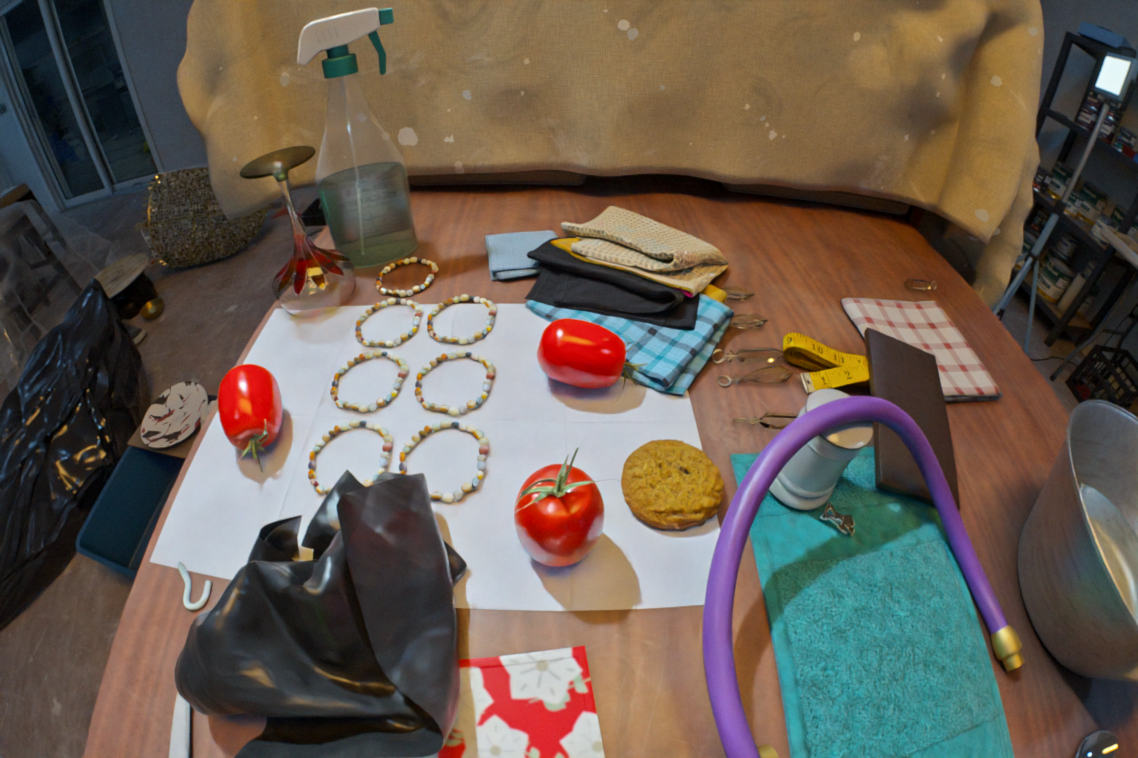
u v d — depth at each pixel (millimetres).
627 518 310
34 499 808
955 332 437
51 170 2613
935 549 273
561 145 597
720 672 198
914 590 254
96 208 2782
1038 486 303
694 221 603
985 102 436
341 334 439
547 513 240
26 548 770
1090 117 1226
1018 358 429
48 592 836
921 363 374
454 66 521
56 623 783
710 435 359
